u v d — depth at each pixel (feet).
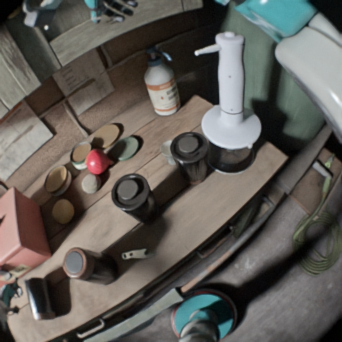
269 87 1.668
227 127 1.387
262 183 1.570
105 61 1.868
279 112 1.849
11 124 1.571
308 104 1.586
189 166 1.417
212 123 1.464
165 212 1.637
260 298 3.233
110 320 2.926
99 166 1.843
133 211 1.307
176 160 1.418
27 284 1.223
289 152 2.492
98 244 1.606
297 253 3.456
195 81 2.856
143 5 0.914
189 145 1.399
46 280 1.357
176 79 2.618
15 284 1.051
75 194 1.941
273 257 3.616
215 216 1.526
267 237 3.880
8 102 0.825
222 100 1.240
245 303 3.265
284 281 3.266
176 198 1.680
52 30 0.741
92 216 1.762
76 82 1.800
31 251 1.378
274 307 3.029
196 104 2.234
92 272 1.142
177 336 3.174
